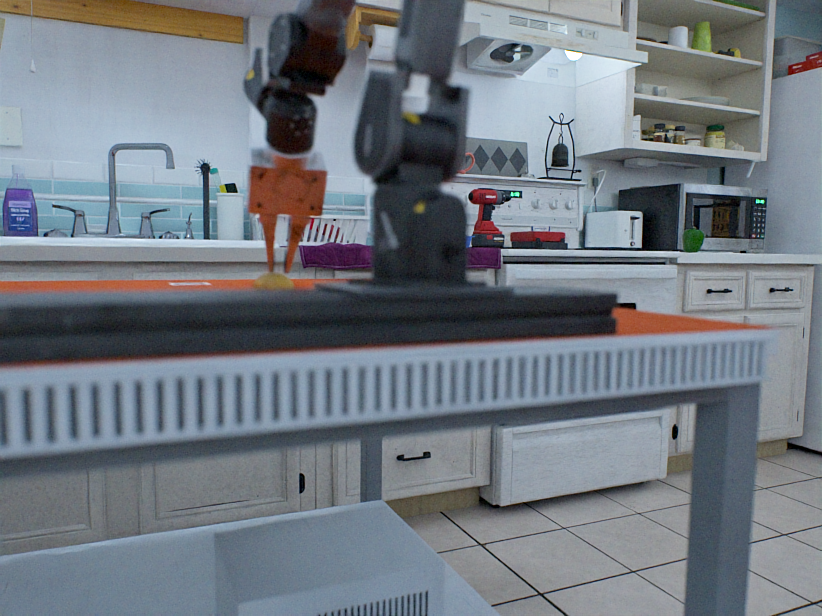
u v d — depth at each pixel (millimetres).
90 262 1703
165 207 2309
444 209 538
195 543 1488
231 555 1027
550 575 1838
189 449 468
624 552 1984
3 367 415
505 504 2230
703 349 610
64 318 430
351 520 1166
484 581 1800
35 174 2138
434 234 533
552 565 1897
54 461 434
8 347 419
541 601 1700
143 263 1755
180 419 428
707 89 3282
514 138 2865
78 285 1289
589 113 2891
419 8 522
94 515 1744
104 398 406
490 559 1930
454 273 551
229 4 2226
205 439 472
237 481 1899
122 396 410
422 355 501
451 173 586
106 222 2237
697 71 3114
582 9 2568
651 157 2985
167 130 2297
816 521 2227
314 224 2220
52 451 433
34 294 497
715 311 2628
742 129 3135
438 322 548
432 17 523
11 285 1264
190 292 539
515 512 2280
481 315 564
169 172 2303
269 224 836
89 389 402
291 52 689
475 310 554
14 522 1675
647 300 2399
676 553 1980
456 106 572
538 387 536
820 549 2015
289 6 2240
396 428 532
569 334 595
